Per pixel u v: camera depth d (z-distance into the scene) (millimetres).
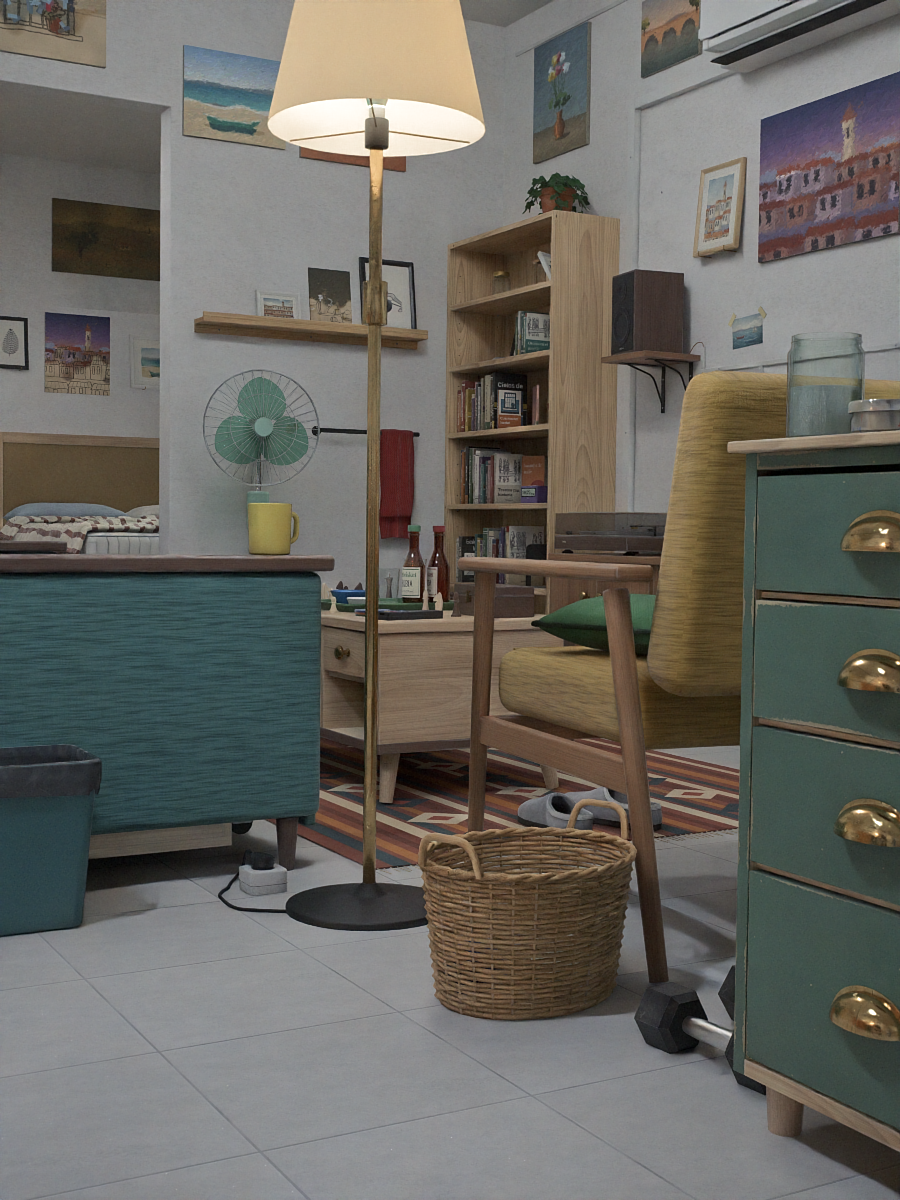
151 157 8551
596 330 5521
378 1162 1516
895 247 4365
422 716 3455
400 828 3176
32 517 7997
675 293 5129
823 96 4618
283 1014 1971
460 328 6131
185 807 2669
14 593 2505
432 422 6165
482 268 6169
